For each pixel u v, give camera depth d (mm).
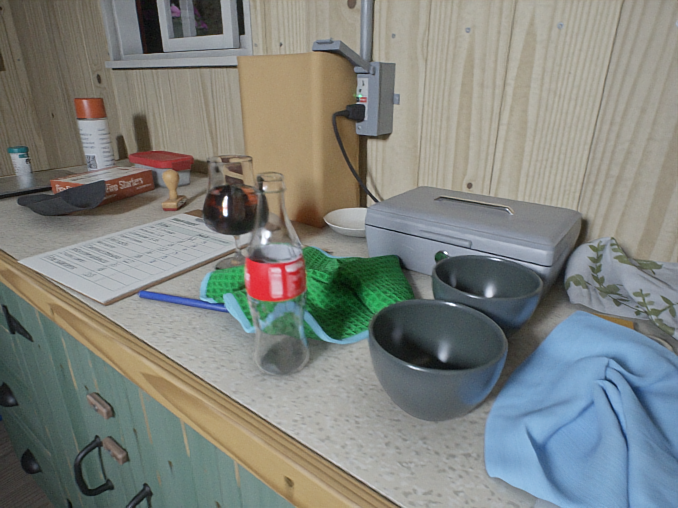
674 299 464
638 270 496
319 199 745
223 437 347
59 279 552
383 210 586
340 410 342
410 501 269
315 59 666
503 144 688
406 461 297
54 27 1470
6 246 673
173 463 519
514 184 696
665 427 324
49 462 1022
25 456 1138
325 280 503
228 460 423
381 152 830
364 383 373
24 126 1754
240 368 392
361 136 847
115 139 1444
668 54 536
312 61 671
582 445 306
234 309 439
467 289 482
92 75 1411
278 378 379
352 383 373
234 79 1015
